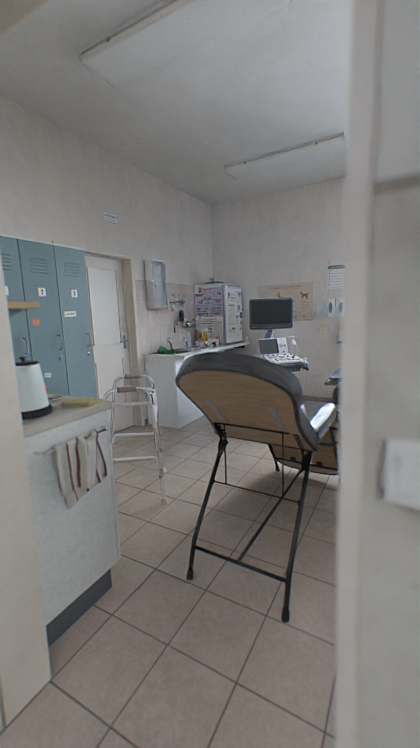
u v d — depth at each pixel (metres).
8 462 1.084
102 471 1.534
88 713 1.153
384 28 0.386
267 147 3.447
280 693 1.189
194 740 1.071
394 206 0.405
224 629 1.428
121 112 2.782
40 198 2.835
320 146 3.337
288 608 1.459
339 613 0.513
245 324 5.221
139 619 1.488
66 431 1.400
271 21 1.977
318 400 4.846
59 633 1.421
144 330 4.008
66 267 2.509
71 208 3.093
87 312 2.689
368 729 0.522
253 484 2.598
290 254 4.738
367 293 0.430
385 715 0.506
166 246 4.314
